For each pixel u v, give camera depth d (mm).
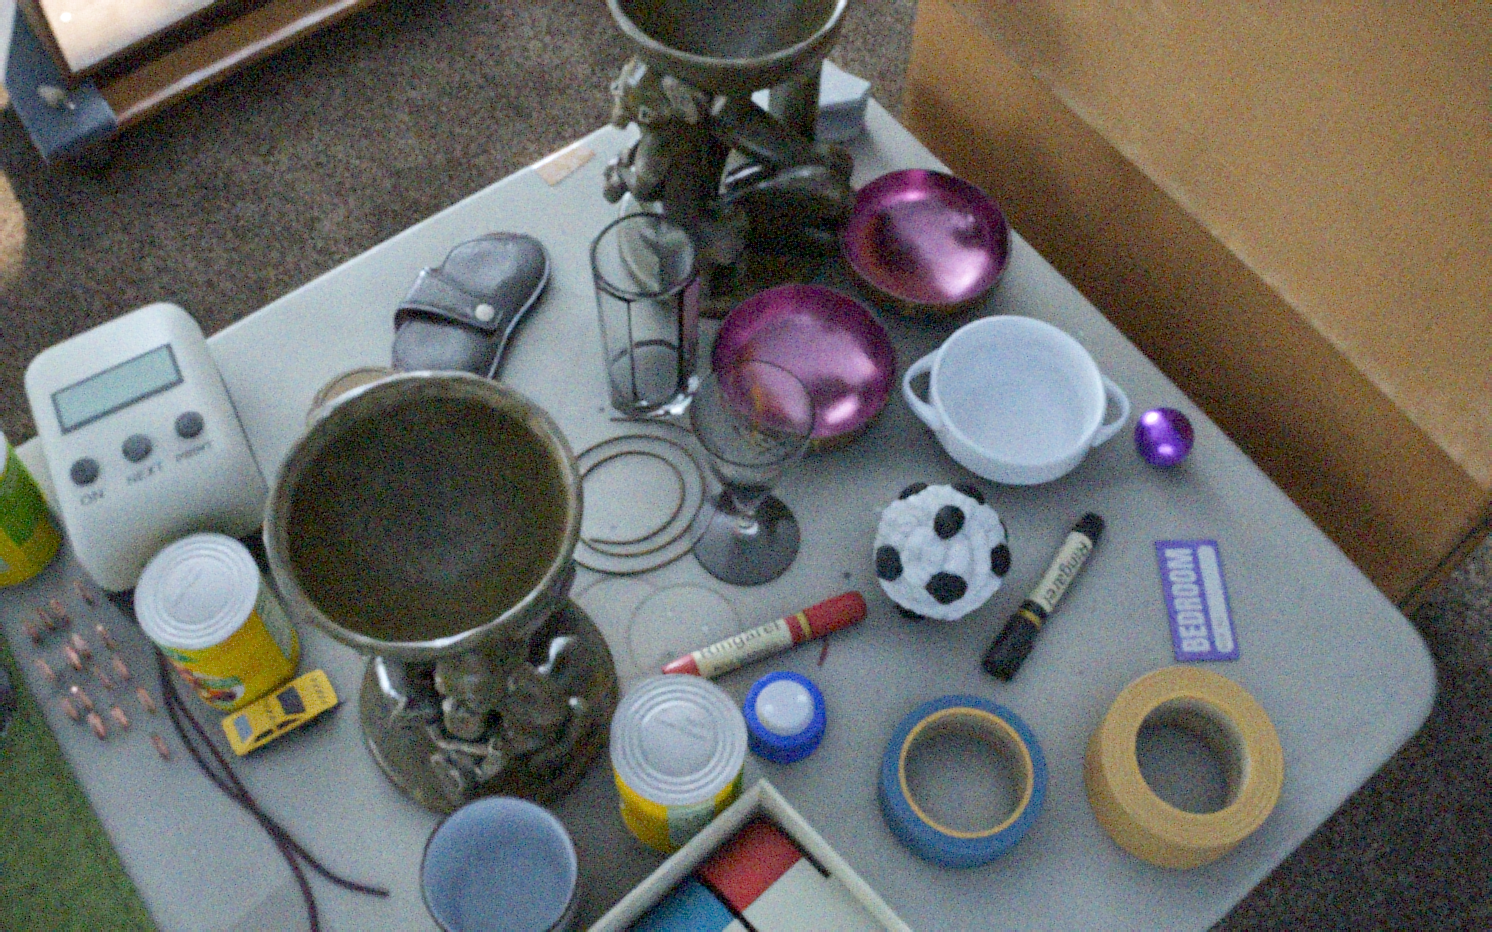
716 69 826
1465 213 730
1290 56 779
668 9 912
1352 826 1624
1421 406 786
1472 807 1635
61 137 1915
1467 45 699
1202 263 1024
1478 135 710
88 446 833
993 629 918
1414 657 918
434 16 2261
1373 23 735
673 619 914
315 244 2012
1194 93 835
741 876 768
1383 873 1589
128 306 1938
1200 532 961
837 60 2234
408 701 741
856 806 855
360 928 804
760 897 762
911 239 1071
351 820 837
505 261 1035
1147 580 941
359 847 828
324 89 2165
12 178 2059
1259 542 959
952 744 877
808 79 920
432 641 669
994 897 829
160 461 830
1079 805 859
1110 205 1078
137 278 1966
